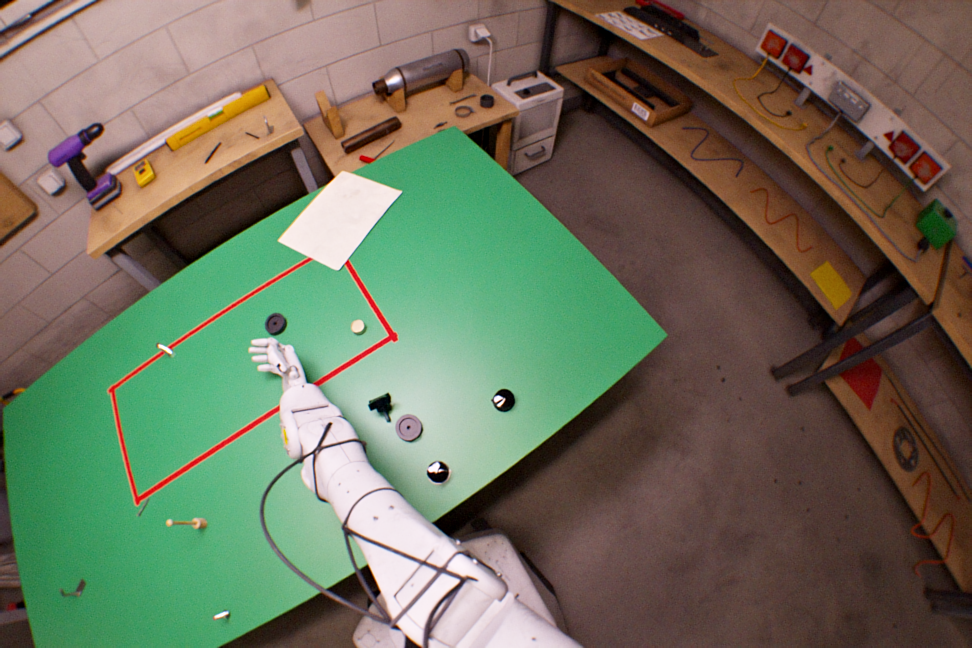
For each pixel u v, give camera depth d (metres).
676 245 1.932
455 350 0.783
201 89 1.061
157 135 1.030
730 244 1.958
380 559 0.336
